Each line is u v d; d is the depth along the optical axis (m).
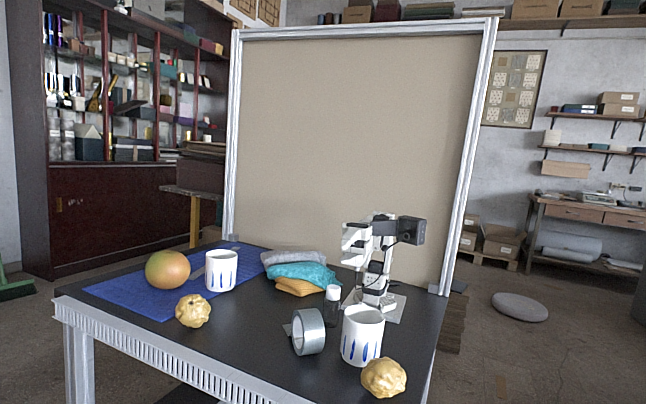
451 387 1.730
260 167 1.242
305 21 4.951
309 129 1.143
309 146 1.151
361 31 1.001
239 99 1.236
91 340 0.856
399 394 0.572
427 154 0.998
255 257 1.149
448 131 0.967
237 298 0.852
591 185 3.894
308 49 1.108
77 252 2.517
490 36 0.876
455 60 0.937
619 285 3.666
